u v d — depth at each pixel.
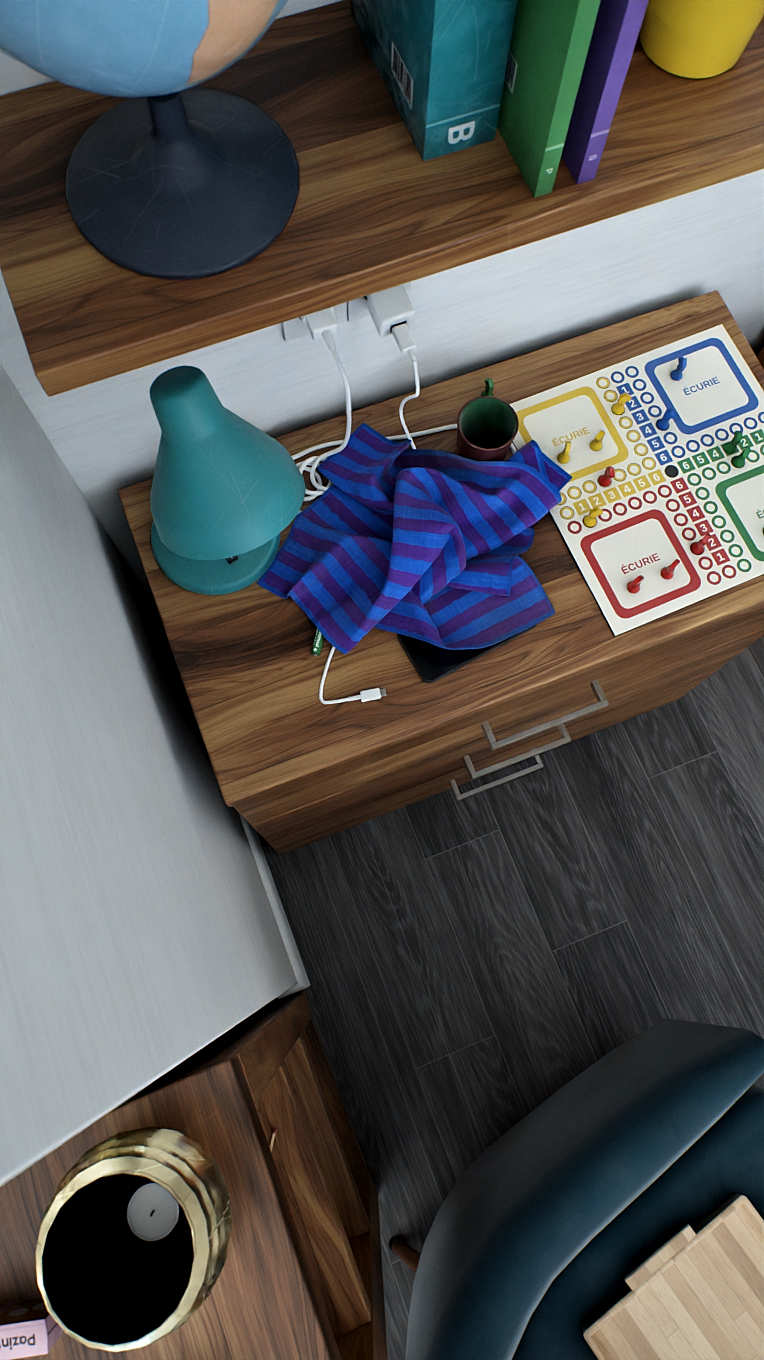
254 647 1.026
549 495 1.033
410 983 1.642
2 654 0.491
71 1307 0.615
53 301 0.573
